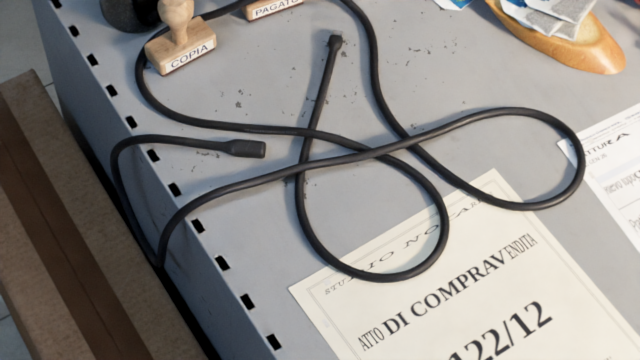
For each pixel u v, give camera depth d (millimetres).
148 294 1124
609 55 1044
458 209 968
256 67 1047
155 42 1034
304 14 1081
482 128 1013
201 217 962
